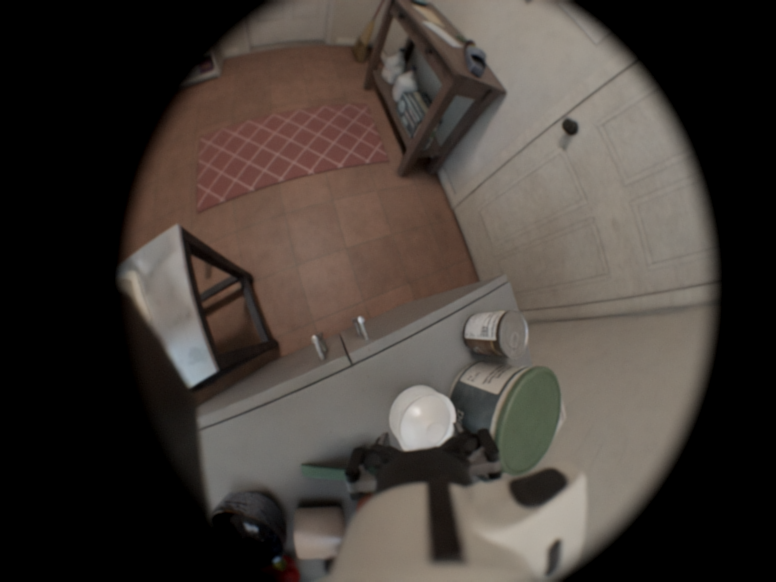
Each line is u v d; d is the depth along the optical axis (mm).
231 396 270
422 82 1220
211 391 684
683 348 297
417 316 407
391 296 1193
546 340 875
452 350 377
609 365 481
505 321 303
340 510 217
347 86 1270
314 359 376
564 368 615
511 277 1207
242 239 870
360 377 302
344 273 1097
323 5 879
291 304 954
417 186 1386
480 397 285
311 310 995
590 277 762
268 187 959
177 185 678
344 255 1111
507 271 1221
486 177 1107
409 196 1346
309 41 1165
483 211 1234
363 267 1148
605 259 673
